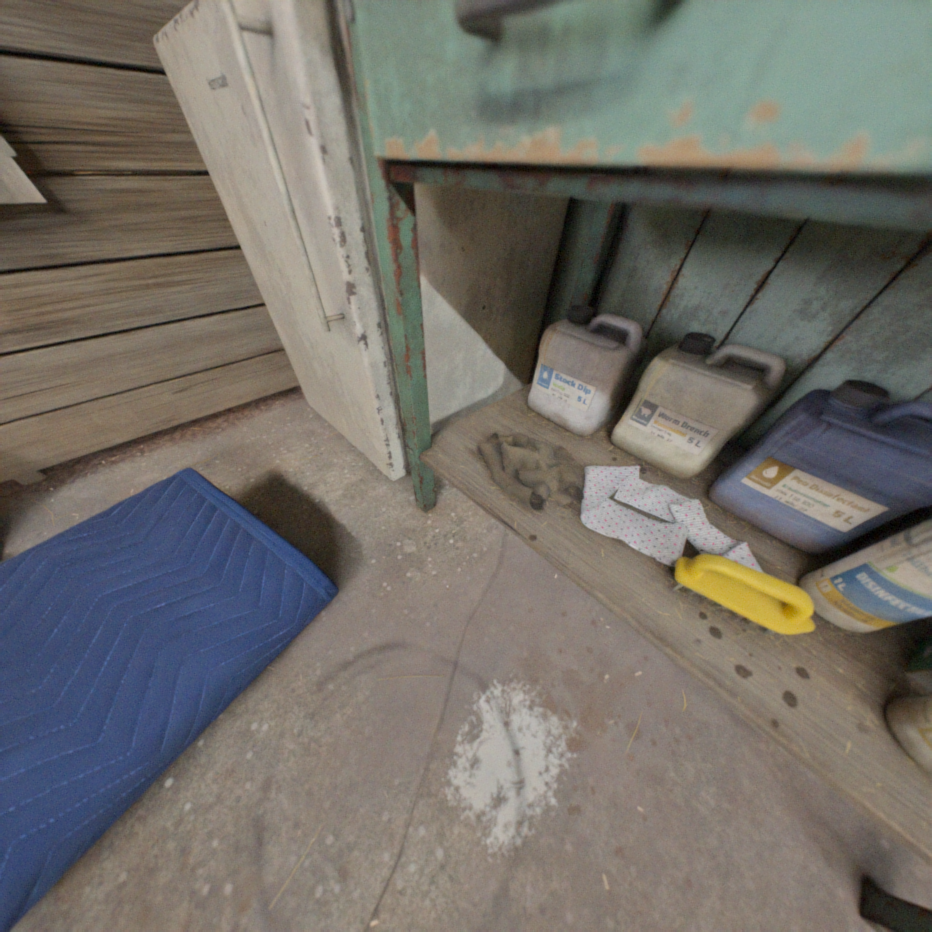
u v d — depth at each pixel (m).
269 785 0.472
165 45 0.507
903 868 0.427
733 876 0.420
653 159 0.168
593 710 0.544
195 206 0.777
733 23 0.130
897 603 0.366
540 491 0.576
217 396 1.053
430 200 0.491
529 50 0.181
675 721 0.536
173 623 0.455
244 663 0.482
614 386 0.615
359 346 0.567
